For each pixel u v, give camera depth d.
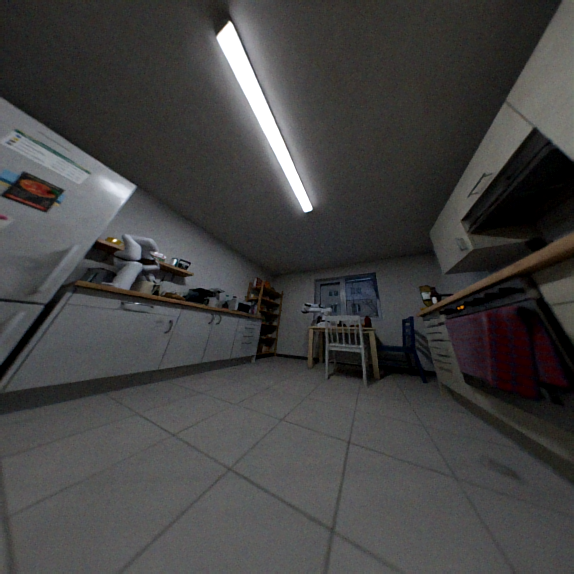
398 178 1.363
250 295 2.940
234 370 1.695
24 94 0.966
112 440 0.574
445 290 2.123
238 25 0.716
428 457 0.563
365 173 1.335
